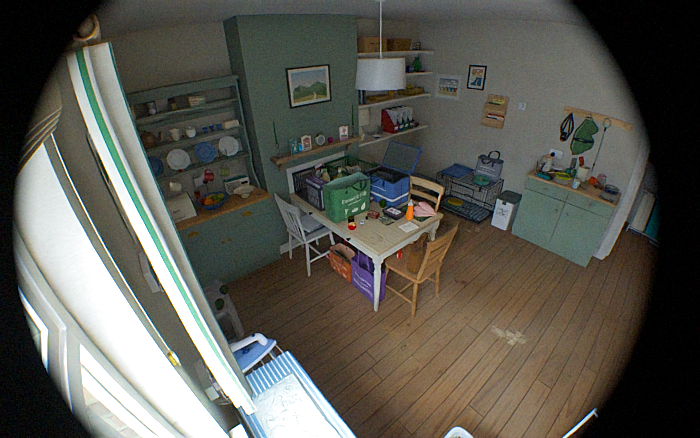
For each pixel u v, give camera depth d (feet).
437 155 14.338
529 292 8.760
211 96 8.382
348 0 6.080
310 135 9.865
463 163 13.330
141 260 3.089
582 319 7.631
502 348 7.200
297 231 9.779
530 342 7.247
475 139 12.383
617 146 8.089
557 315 7.881
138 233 1.628
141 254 3.187
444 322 8.088
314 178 9.065
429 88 13.215
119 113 1.390
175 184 8.150
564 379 6.216
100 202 2.215
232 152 9.230
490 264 10.029
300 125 9.461
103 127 1.301
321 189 8.600
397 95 12.815
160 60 7.118
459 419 5.819
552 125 9.640
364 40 9.842
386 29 11.284
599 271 9.209
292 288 9.584
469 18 10.045
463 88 11.886
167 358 2.176
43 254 1.336
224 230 8.908
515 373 6.565
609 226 9.156
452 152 13.582
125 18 4.508
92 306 1.624
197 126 8.494
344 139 10.412
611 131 8.087
